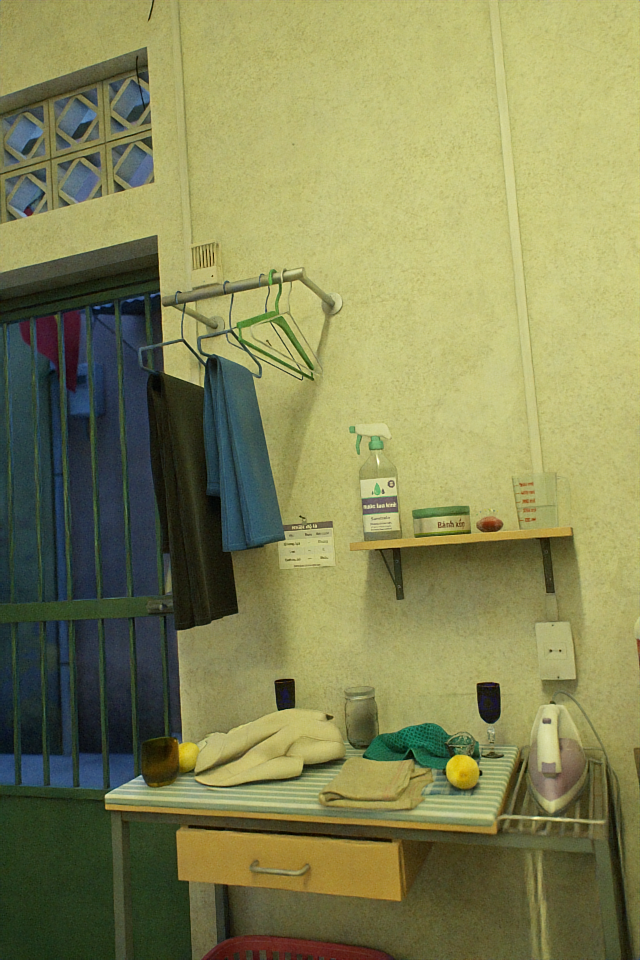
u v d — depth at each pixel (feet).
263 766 4.814
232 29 6.624
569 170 5.515
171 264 6.685
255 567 6.191
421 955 5.505
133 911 7.106
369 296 6.000
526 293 5.563
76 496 17.204
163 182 6.774
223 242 6.511
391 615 5.756
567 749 4.525
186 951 6.885
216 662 6.257
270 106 6.438
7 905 7.617
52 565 17.018
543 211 5.561
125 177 7.368
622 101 5.418
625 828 5.087
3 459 17.729
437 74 5.926
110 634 16.621
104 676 7.402
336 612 5.915
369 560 5.848
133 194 6.882
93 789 7.307
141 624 16.358
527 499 5.042
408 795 4.332
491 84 5.767
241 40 6.584
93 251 7.031
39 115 7.766
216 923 5.953
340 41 6.245
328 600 5.945
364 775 4.626
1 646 17.365
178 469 5.212
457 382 5.699
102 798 7.262
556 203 5.531
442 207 5.836
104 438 17.041
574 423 5.379
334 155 6.193
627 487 5.226
